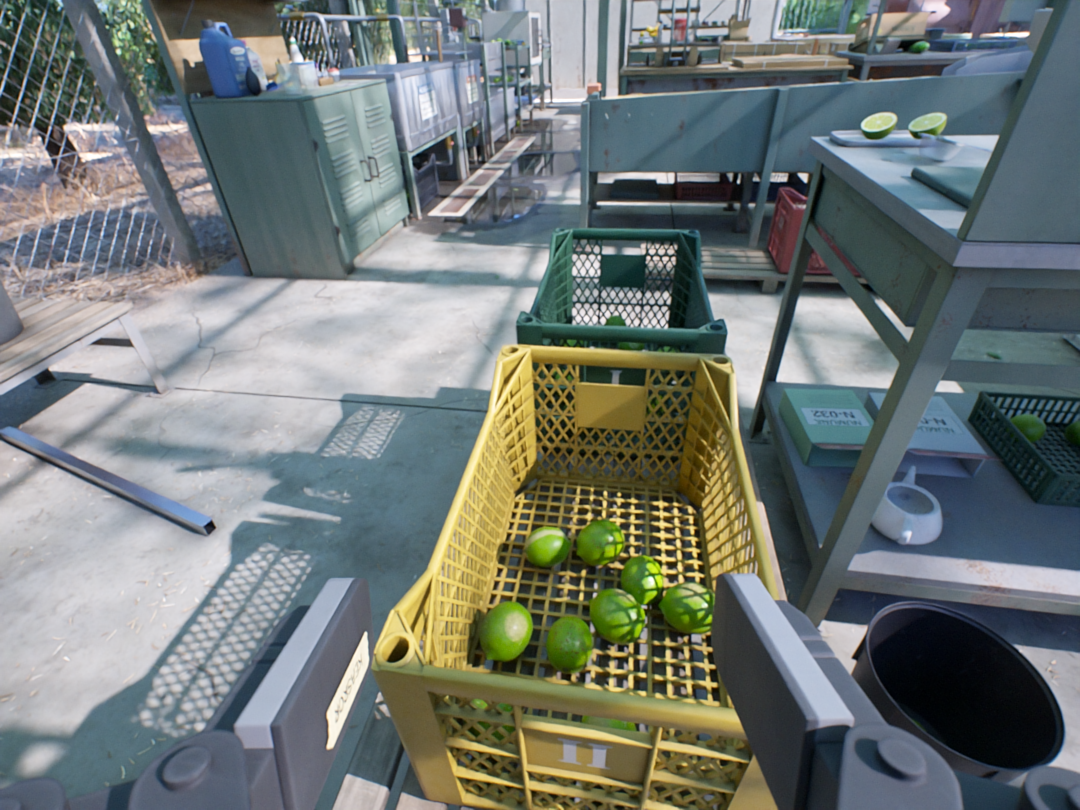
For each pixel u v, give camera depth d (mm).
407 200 3737
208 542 1352
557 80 9129
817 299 2389
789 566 1234
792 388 1487
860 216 974
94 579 1271
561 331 904
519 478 962
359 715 996
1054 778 63
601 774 487
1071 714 956
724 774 453
